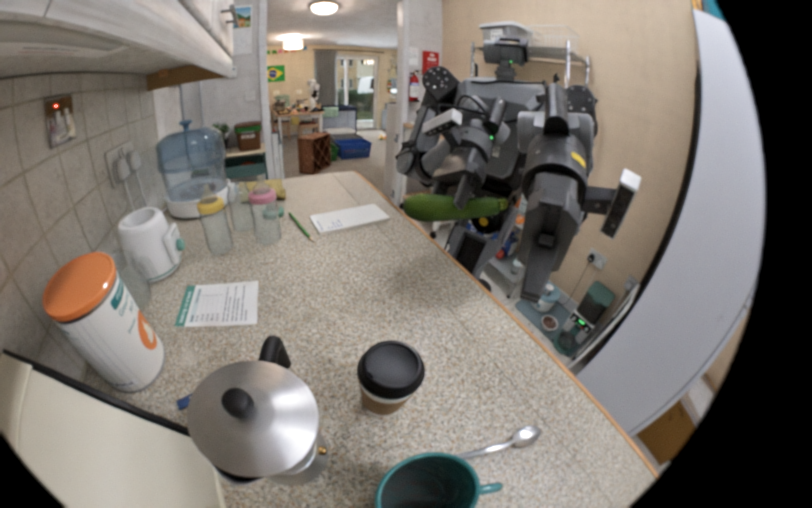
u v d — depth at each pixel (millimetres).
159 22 139
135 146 558
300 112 4597
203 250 534
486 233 764
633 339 465
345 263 512
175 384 239
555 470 100
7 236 111
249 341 331
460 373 277
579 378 688
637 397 318
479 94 574
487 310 377
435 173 505
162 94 979
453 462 120
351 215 679
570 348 969
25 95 133
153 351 250
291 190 853
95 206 356
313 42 5343
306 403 133
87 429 64
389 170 2856
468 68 1940
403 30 2007
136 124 561
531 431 167
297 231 621
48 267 191
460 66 2026
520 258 253
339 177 965
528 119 304
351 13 3031
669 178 560
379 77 6558
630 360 444
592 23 778
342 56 6087
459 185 430
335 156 4269
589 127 235
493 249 691
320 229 615
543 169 236
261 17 1614
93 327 164
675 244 349
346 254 539
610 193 186
